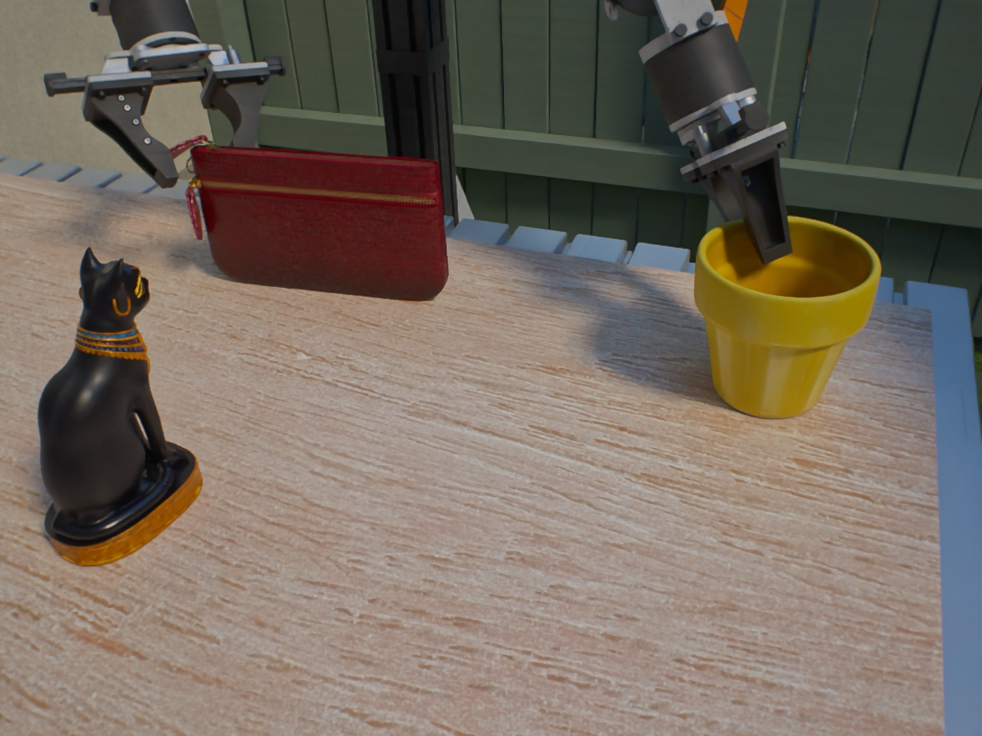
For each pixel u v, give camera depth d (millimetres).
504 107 1913
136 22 640
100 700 406
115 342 448
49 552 482
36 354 638
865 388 572
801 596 440
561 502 499
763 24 1559
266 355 627
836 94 1667
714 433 542
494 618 437
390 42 992
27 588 462
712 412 558
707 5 519
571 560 465
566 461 527
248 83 677
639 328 637
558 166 1895
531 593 448
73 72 1684
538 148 1888
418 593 451
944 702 391
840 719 386
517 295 679
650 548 470
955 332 620
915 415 549
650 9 555
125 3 642
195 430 562
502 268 714
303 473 526
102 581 464
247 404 582
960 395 564
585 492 505
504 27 1814
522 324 647
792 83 1687
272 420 568
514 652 420
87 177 894
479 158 1949
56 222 812
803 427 544
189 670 418
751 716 389
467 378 596
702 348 615
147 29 638
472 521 490
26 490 522
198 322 665
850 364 594
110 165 1817
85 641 433
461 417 563
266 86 685
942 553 460
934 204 1672
